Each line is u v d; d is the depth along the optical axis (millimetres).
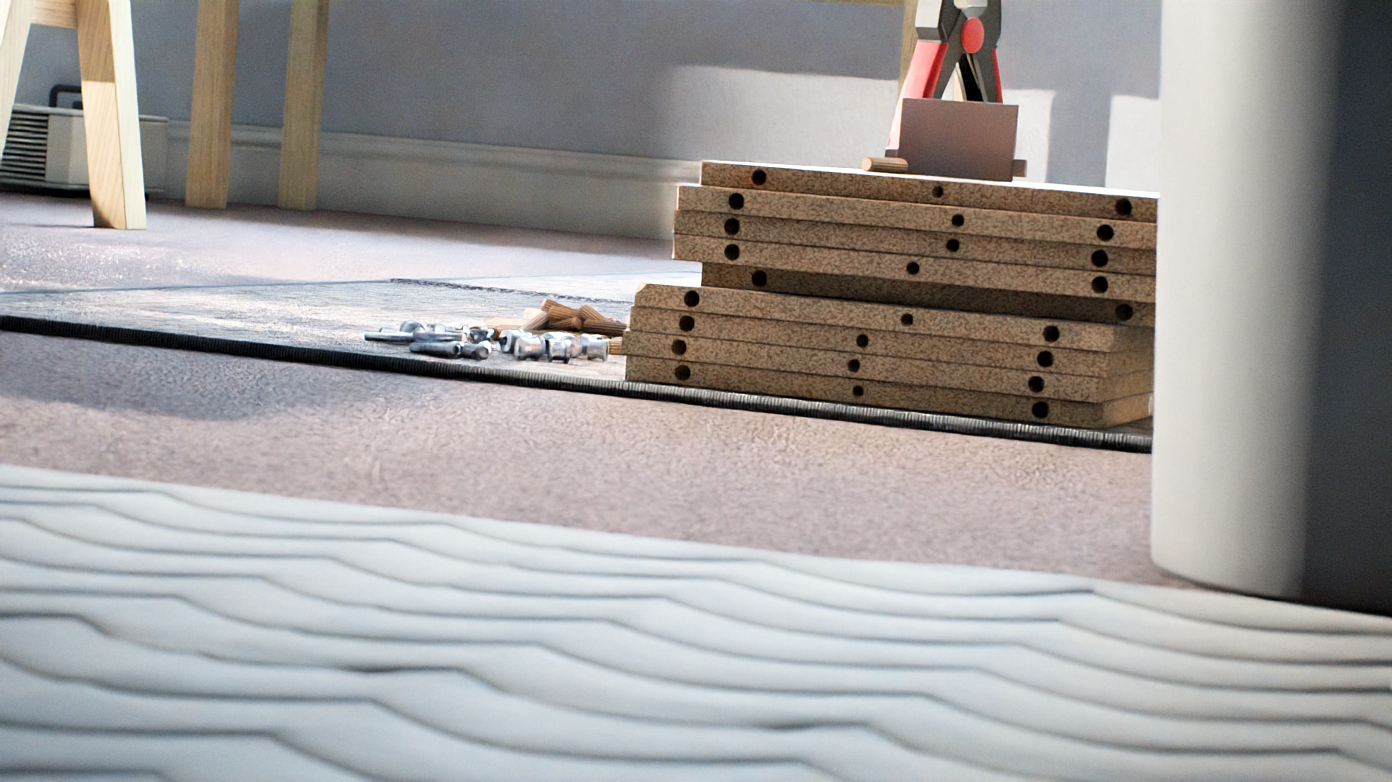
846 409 1883
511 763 789
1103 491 1596
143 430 1525
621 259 4026
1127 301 1885
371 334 2126
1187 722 926
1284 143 1207
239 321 2230
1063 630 1087
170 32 5027
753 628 1036
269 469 1404
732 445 1683
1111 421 1896
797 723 872
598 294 2981
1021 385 1883
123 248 3291
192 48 5045
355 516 1239
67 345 1993
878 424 1879
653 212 4924
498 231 4700
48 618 945
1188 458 1258
